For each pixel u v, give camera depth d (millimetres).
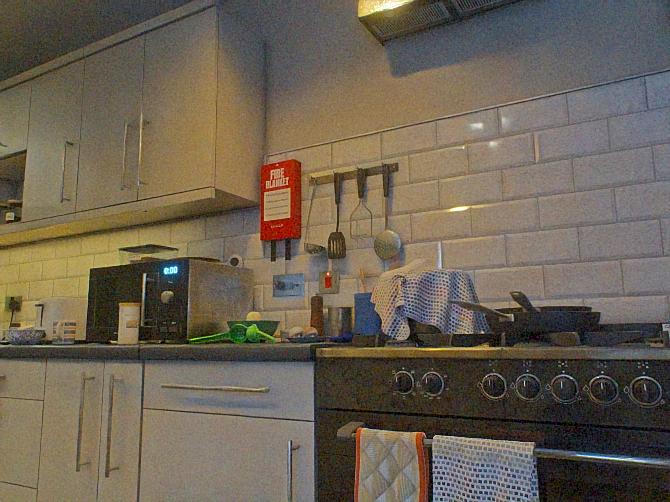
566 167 1669
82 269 2764
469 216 1803
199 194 1991
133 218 2466
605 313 1564
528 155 1731
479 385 1130
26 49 2931
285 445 1349
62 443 1766
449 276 1452
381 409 1230
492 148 1791
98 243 2728
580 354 1042
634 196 1566
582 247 1618
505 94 1802
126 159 2221
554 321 1271
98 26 2723
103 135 2316
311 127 2177
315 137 2161
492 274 1738
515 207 1730
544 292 1657
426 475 1109
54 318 2175
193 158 2030
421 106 1948
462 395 1144
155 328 1861
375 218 1977
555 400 1055
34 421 1852
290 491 1277
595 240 1602
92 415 1712
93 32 2776
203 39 2087
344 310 1866
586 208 1626
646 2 1625
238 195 2097
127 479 1601
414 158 1926
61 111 2492
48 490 1770
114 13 2616
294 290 2095
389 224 1941
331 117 2135
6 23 2689
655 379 978
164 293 1830
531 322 1288
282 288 2116
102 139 2316
